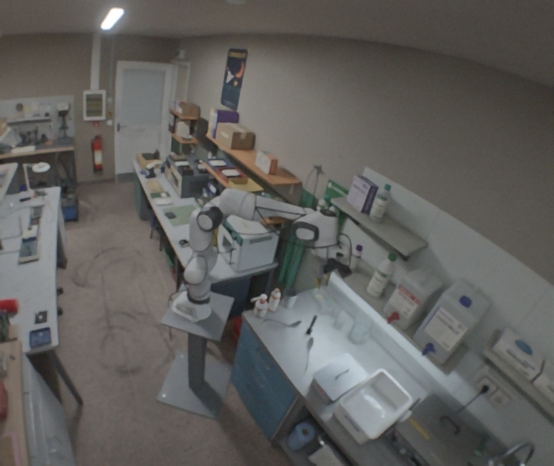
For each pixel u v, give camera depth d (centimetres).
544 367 77.2
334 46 153.9
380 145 143.7
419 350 113.2
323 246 105.8
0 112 288.1
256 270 223.6
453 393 122.0
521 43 52.0
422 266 133.7
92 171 427.0
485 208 103.9
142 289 274.0
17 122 311.6
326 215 104.5
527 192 87.8
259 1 102.3
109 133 412.2
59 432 119.1
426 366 135.7
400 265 144.6
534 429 84.2
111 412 164.5
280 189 221.9
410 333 119.4
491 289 104.8
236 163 272.5
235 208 112.9
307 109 183.4
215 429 175.4
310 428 153.7
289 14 117.9
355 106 151.7
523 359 81.3
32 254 167.8
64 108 324.9
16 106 296.4
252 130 241.4
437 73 109.1
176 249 222.5
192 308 148.8
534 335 88.5
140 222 372.9
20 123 315.3
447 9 55.0
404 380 138.8
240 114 253.8
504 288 99.8
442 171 118.1
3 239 176.0
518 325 94.8
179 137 344.0
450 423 91.8
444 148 115.1
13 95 290.5
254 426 183.4
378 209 133.5
